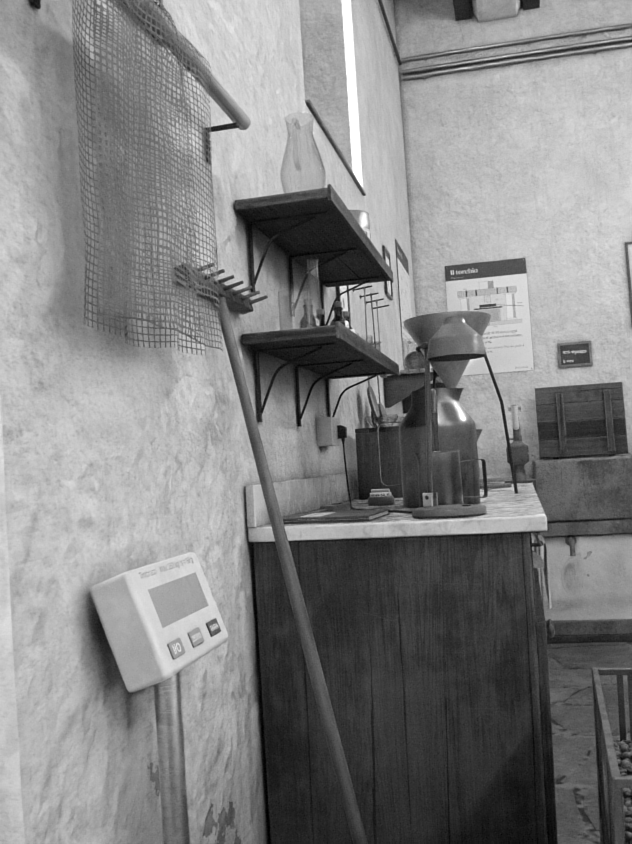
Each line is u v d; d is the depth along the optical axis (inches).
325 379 102.32
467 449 81.59
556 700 128.96
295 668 68.05
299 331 69.77
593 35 197.91
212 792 58.13
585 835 82.70
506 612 64.20
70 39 45.49
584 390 192.65
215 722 59.67
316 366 90.26
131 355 50.70
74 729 41.28
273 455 78.51
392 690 66.09
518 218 200.89
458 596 65.12
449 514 66.53
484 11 199.29
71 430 43.20
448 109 205.85
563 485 174.34
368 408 130.64
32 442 39.60
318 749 67.36
